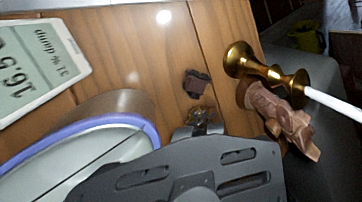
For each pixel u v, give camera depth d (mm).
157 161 86
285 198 94
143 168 83
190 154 92
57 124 118
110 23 168
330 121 502
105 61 162
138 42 183
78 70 133
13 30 99
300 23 1842
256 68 221
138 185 80
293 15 1988
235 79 276
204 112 215
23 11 122
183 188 76
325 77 547
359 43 2422
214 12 263
